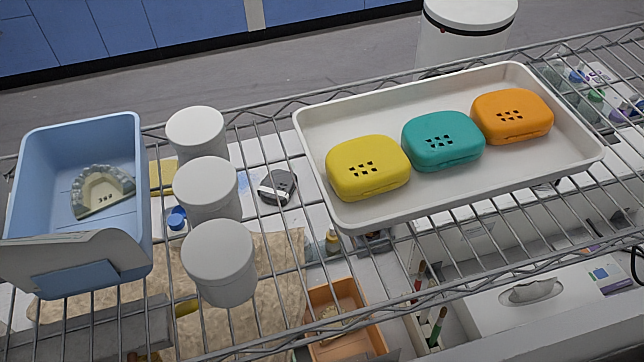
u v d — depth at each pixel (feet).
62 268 1.260
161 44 8.632
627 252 2.965
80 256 1.232
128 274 1.402
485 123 1.726
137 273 1.412
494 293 2.600
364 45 9.230
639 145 2.873
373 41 9.308
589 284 2.618
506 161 1.715
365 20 9.771
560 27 9.433
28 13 7.598
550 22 9.557
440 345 2.424
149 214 1.562
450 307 2.764
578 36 2.085
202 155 1.606
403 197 1.623
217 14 8.519
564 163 1.701
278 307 2.573
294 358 2.403
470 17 5.607
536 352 2.047
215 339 2.463
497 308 2.544
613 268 2.866
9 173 1.757
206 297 1.358
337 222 1.460
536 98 1.799
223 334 2.493
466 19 5.595
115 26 8.151
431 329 2.482
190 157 1.610
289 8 8.835
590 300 2.558
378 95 1.864
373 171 1.693
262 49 9.243
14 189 1.445
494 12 5.651
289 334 1.254
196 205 1.390
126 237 1.206
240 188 3.388
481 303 2.565
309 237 3.106
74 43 8.163
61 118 8.106
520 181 1.544
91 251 1.226
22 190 1.477
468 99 1.940
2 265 1.169
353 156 1.632
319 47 9.231
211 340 2.463
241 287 1.329
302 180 3.423
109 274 1.321
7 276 1.219
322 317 2.647
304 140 1.694
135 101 8.340
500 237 2.850
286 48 9.241
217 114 1.639
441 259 2.839
